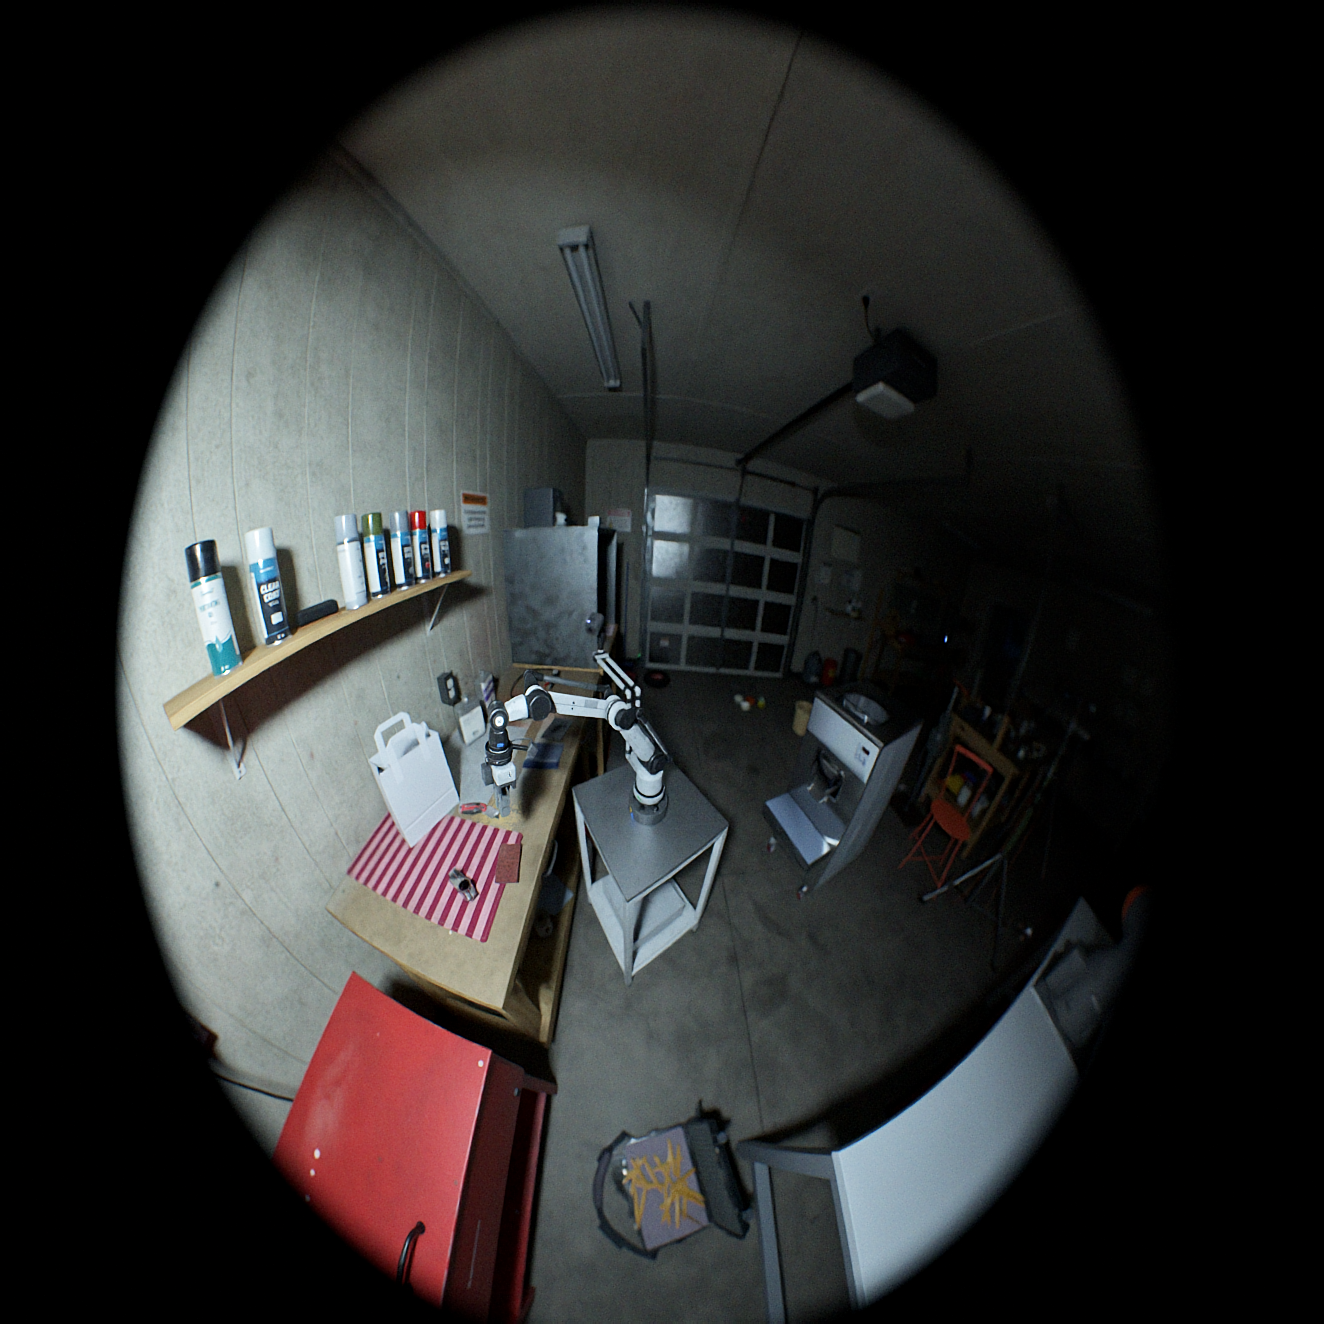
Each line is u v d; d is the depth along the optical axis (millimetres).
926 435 1187
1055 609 1647
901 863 1505
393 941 404
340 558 409
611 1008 981
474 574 1226
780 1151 318
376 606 505
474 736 1063
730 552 3587
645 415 1813
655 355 1372
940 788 1807
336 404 336
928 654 3501
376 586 540
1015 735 1340
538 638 1689
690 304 912
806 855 1218
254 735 242
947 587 3453
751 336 1056
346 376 333
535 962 947
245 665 181
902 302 471
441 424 787
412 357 536
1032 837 1205
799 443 2317
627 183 363
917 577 3410
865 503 3277
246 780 211
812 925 1286
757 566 3655
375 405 465
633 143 243
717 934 1304
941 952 902
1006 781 1077
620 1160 477
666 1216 301
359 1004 272
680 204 430
